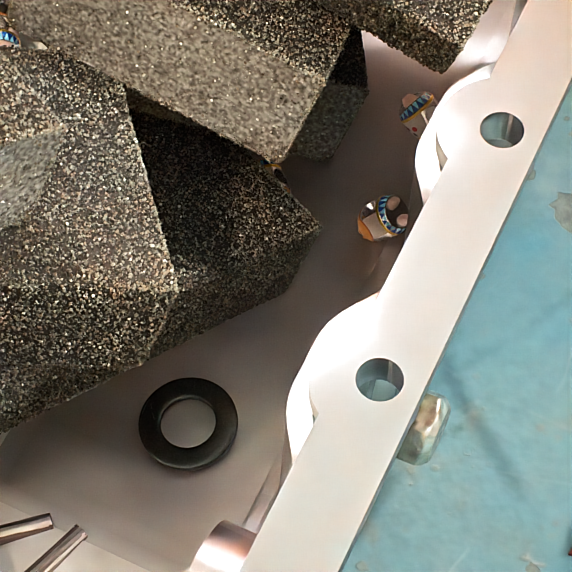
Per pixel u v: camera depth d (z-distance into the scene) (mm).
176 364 362
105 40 306
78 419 355
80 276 271
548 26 292
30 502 345
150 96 312
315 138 355
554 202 389
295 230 341
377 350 258
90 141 296
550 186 392
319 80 297
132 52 306
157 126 347
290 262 349
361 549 344
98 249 277
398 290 264
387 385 296
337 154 391
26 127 255
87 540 340
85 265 273
